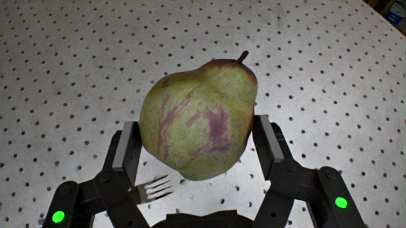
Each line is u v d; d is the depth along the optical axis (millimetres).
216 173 141
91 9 407
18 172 295
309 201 117
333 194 100
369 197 289
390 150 314
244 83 134
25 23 396
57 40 380
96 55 368
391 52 382
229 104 127
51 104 334
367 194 291
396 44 392
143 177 297
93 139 315
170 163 127
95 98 339
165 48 374
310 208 116
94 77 352
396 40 394
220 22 397
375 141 319
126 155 120
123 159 118
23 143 310
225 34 387
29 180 291
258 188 294
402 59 377
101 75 354
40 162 301
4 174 293
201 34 386
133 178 129
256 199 289
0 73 355
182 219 95
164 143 122
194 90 124
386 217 279
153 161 305
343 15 412
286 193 102
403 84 358
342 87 352
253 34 388
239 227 92
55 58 366
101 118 327
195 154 123
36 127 320
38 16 402
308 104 340
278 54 373
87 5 411
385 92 351
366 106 341
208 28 391
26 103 334
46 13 405
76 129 320
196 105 120
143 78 353
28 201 281
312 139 320
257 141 145
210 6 411
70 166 300
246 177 299
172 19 398
